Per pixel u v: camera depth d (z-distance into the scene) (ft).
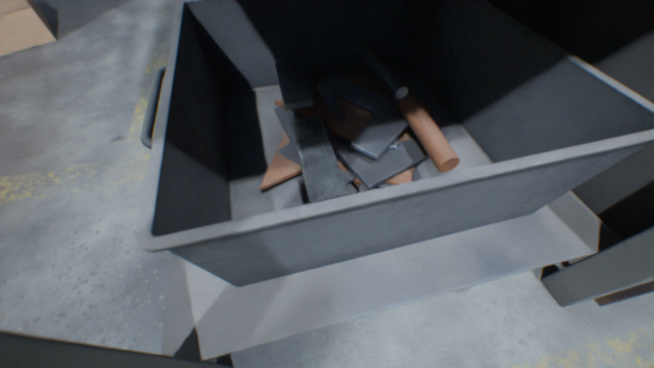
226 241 0.611
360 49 1.438
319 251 0.831
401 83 1.210
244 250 0.681
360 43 1.445
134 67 2.472
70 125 2.002
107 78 2.369
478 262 0.999
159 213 0.594
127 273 1.332
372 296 0.935
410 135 1.291
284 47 1.509
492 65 1.179
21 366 0.337
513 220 1.100
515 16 1.299
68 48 2.692
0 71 2.454
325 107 1.288
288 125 1.270
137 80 2.345
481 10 1.191
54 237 1.458
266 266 0.828
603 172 1.081
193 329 0.882
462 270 0.983
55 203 1.589
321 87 1.311
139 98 2.189
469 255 1.016
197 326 0.888
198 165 0.901
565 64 0.913
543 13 1.174
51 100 2.187
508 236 1.059
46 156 1.817
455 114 1.448
